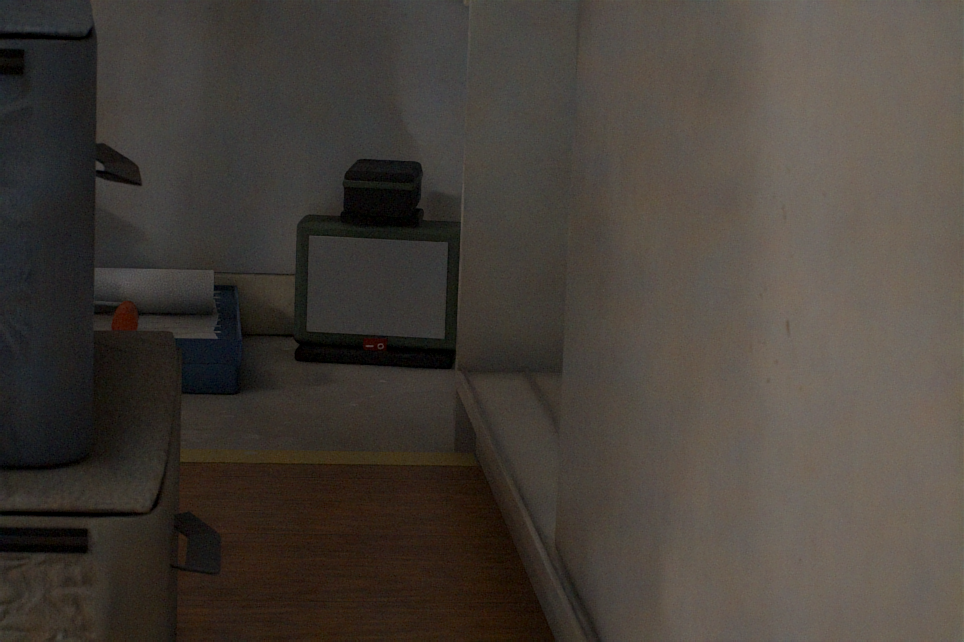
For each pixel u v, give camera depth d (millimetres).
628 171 1640
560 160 2514
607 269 1714
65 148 1497
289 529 2263
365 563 2170
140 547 1482
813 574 1140
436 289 2928
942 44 961
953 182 943
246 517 2295
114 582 1477
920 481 978
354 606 2053
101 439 1603
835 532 1104
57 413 1523
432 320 2935
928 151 976
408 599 2077
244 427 2619
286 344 3027
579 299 1834
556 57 2495
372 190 2891
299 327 2950
